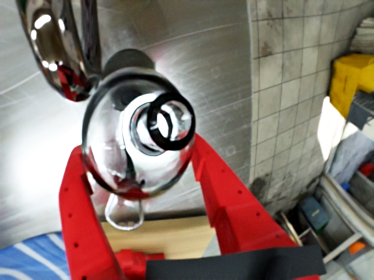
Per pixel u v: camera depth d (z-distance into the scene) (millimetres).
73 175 68
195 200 194
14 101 94
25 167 118
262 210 65
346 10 1043
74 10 83
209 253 276
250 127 165
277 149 1568
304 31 1046
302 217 2130
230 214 63
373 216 2680
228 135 162
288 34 1031
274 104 1293
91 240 53
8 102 92
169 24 104
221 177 74
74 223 55
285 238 57
